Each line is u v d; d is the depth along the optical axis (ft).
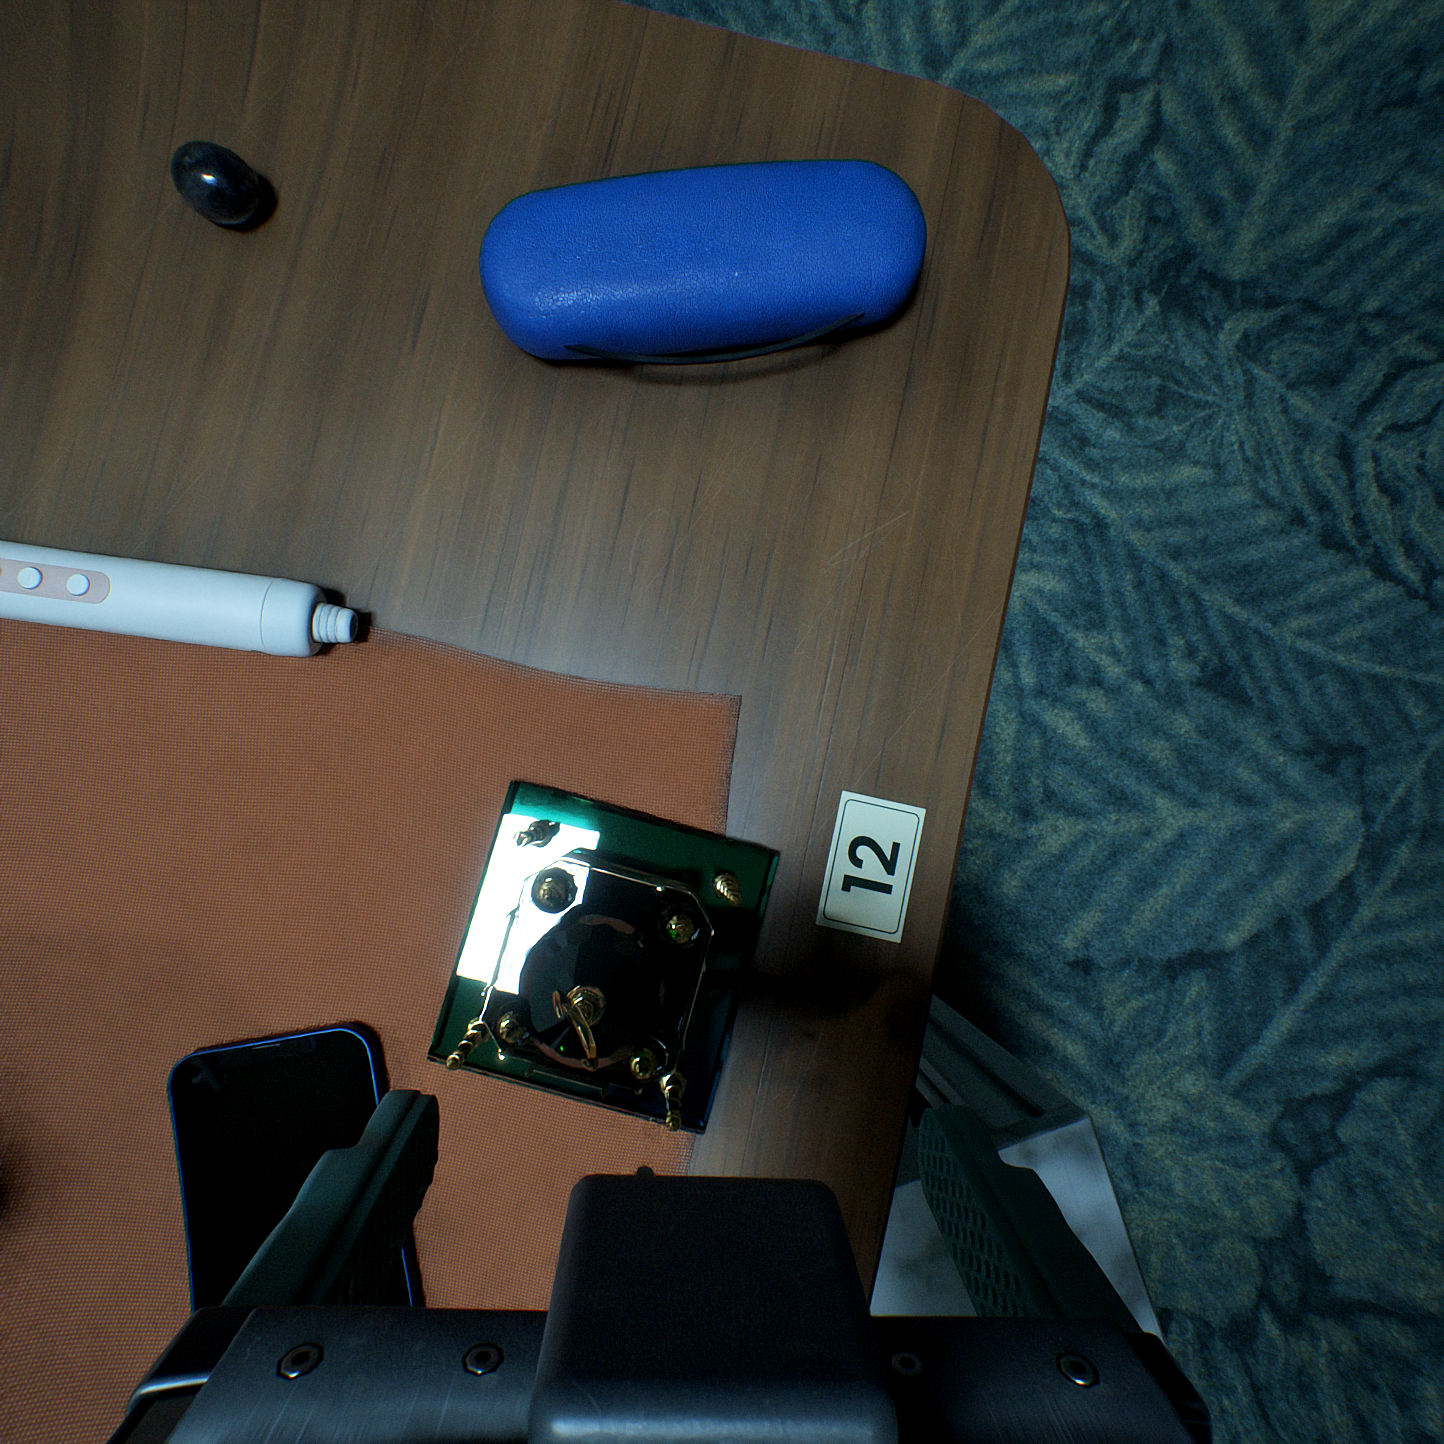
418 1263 1.046
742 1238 0.320
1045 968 3.540
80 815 1.062
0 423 1.093
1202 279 3.779
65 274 1.110
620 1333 0.272
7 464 1.090
